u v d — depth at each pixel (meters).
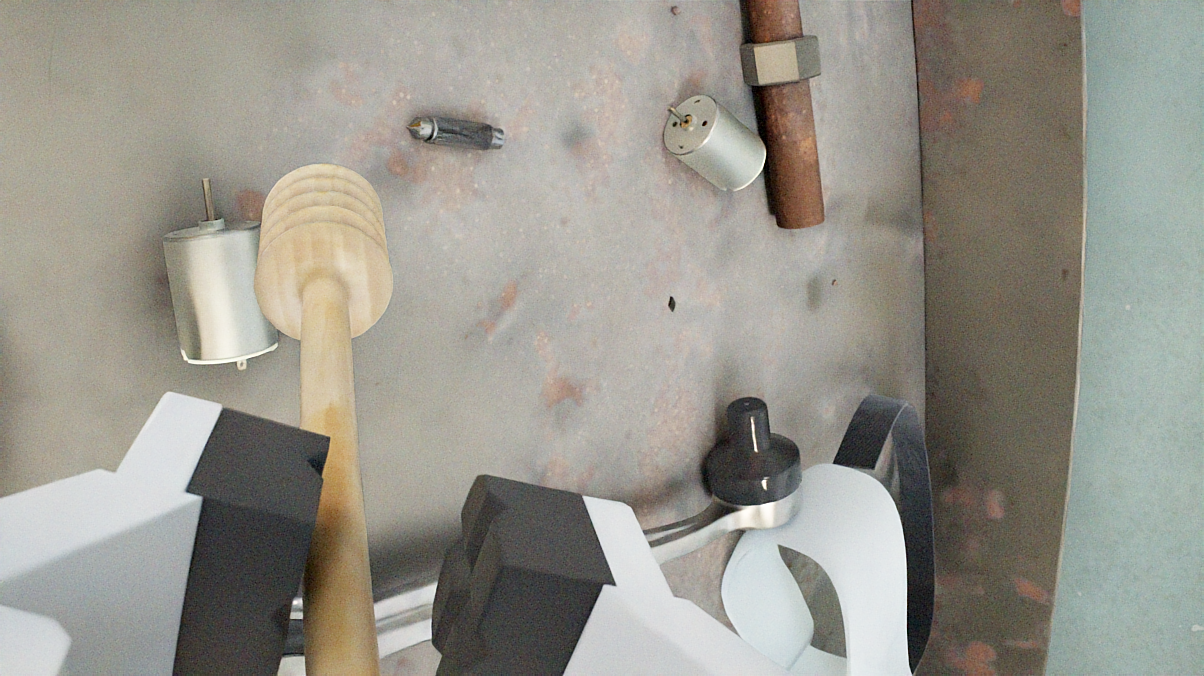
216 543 0.055
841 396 0.412
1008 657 0.477
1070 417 0.407
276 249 0.114
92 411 0.189
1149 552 0.423
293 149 0.215
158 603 0.053
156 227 0.194
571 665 0.065
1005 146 0.392
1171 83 0.349
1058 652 0.486
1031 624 0.458
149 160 0.190
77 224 0.181
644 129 0.297
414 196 0.241
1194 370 0.380
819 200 0.335
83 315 0.185
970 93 0.396
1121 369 0.411
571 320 0.289
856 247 0.400
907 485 0.466
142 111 0.187
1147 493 0.416
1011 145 0.389
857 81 0.381
